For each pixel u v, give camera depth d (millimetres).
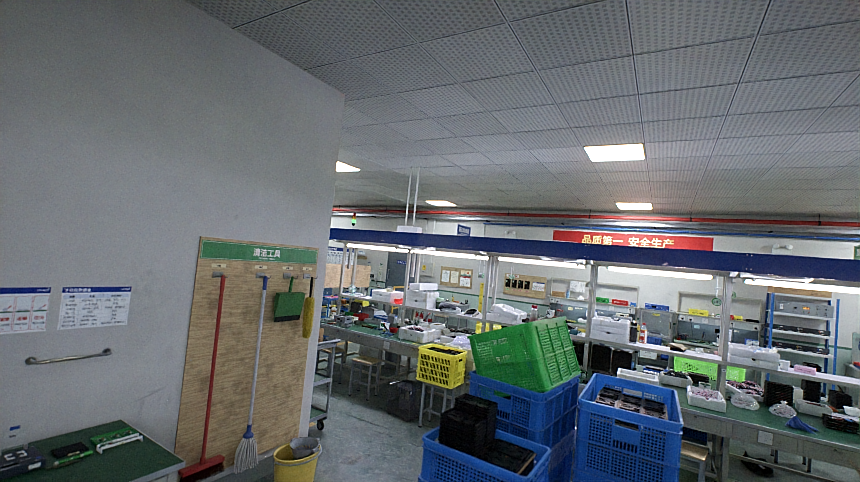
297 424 3251
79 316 1991
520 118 3661
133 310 2197
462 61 2723
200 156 2461
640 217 7879
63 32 1871
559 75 2783
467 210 10223
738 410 3355
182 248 2403
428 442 1807
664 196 6385
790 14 1934
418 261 5739
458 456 1733
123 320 2157
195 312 2480
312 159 3234
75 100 1926
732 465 3971
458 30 2361
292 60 2953
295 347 3184
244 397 2814
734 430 3095
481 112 3606
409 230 5898
